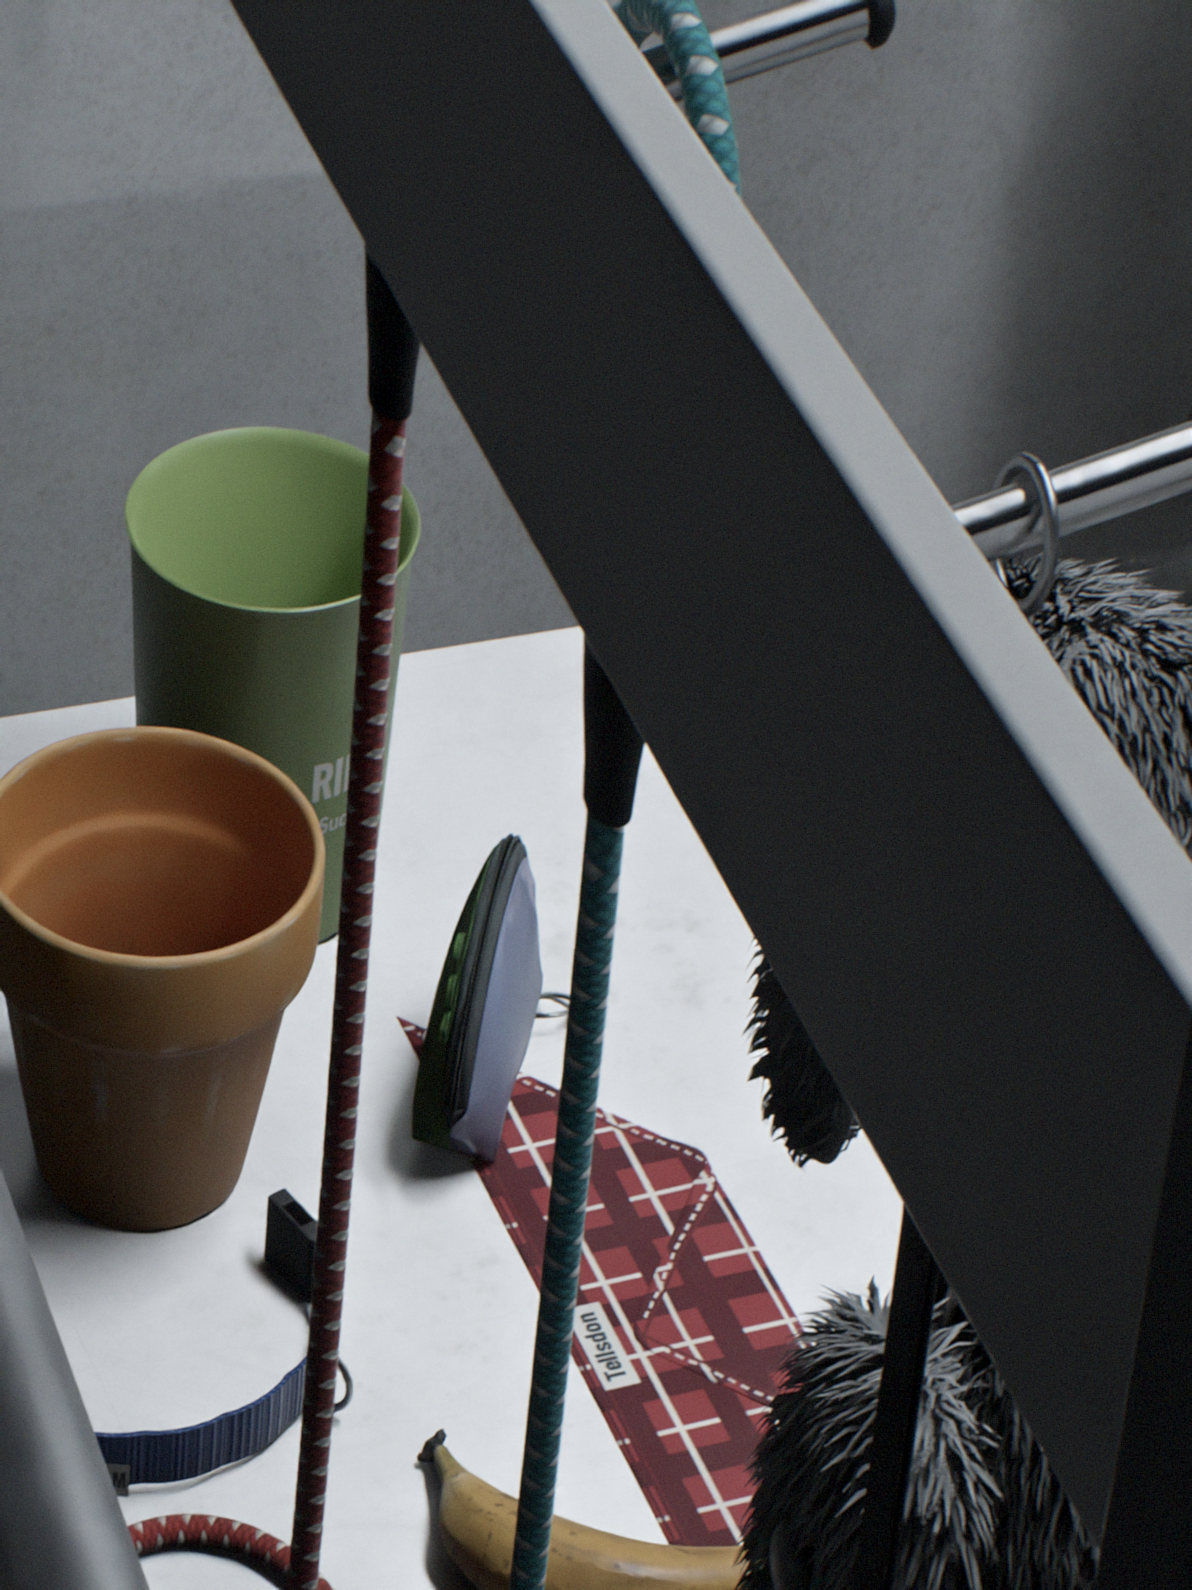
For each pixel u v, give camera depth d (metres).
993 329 2.442
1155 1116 0.783
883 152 2.367
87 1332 1.834
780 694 0.921
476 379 1.077
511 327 1.049
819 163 2.360
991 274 2.424
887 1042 0.890
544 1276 1.268
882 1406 1.077
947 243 2.406
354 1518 1.763
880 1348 1.308
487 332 1.066
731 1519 1.768
